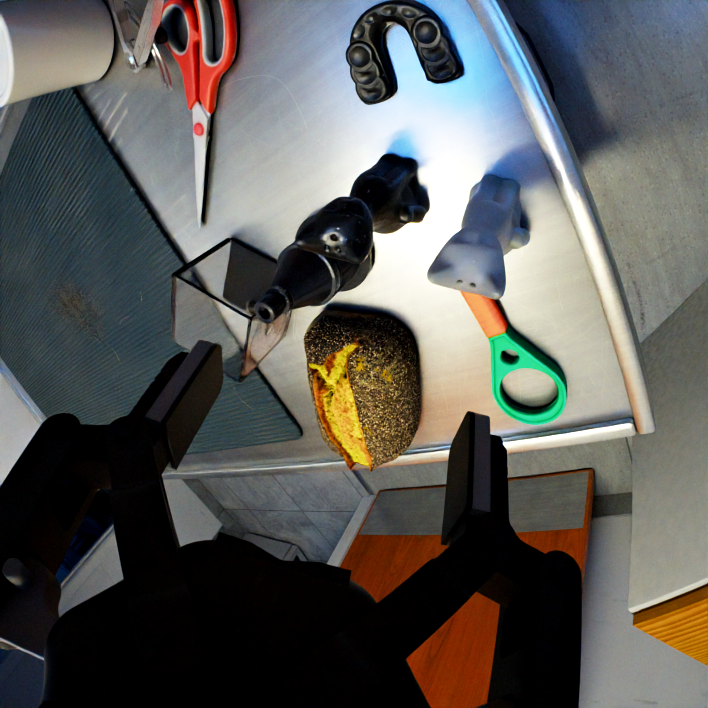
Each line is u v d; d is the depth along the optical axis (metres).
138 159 0.390
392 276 0.354
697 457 0.695
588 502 1.343
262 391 0.499
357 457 0.427
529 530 1.388
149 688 0.068
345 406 0.386
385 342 0.354
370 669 0.073
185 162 0.370
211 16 0.281
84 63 0.309
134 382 0.624
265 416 0.525
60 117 0.390
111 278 0.505
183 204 0.399
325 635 0.083
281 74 0.292
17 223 0.537
